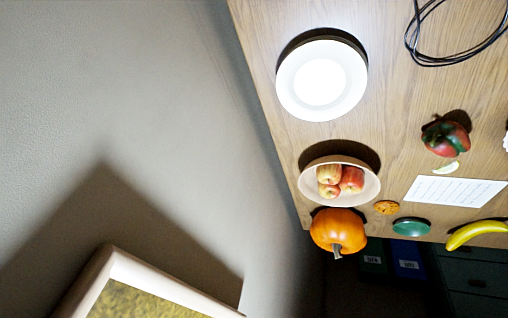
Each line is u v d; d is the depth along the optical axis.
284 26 0.419
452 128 0.448
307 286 1.368
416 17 0.350
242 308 0.514
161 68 0.308
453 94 0.441
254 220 0.604
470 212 0.696
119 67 0.249
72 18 0.206
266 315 0.663
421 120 0.499
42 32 0.185
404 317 2.004
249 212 0.574
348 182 0.608
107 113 0.234
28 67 0.176
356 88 0.451
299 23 0.409
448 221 0.758
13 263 0.163
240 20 0.429
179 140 0.336
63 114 0.197
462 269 1.667
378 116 0.517
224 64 0.479
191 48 0.373
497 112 0.447
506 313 1.447
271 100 0.552
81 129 0.210
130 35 0.264
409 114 0.495
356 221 0.791
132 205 0.257
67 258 0.195
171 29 0.330
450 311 1.560
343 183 0.618
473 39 0.368
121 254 0.215
